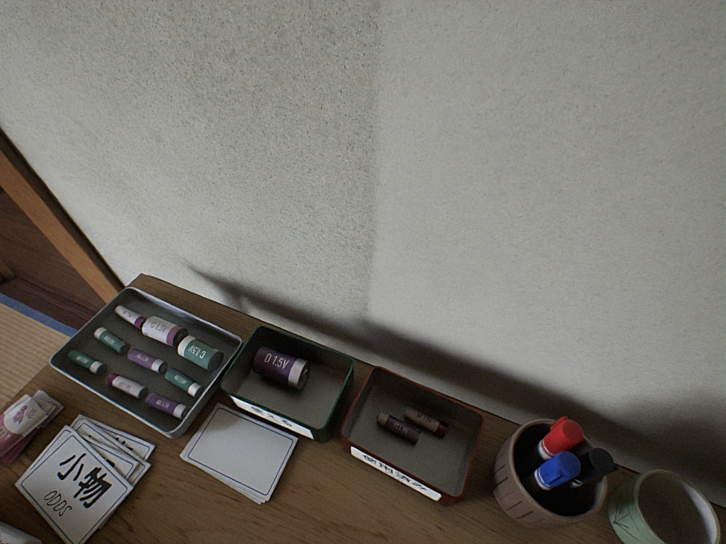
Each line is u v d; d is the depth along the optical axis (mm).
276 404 492
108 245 743
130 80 392
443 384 586
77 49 391
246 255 551
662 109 226
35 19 385
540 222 314
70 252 817
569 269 336
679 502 386
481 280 390
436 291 433
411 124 298
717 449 429
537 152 274
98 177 565
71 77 427
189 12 308
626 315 346
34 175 651
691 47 201
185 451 458
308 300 571
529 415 546
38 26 390
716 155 231
